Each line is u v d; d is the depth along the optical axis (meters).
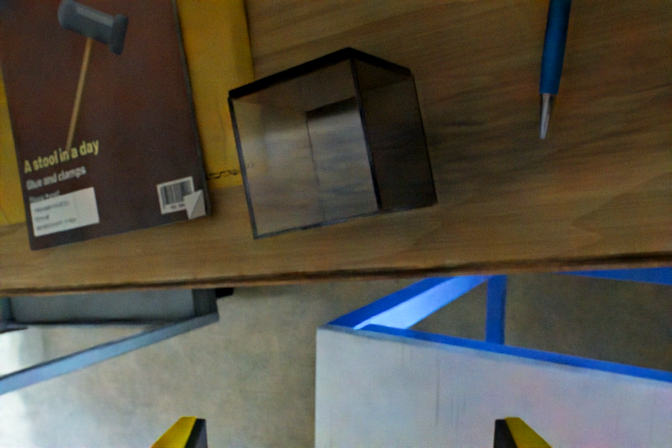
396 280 1.352
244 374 1.597
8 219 0.538
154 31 0.422
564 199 0.309
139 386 1.804
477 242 0.334
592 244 0.304
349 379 0.527
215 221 0.426
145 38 0.427
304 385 1.504
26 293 0.540
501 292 1.031
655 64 0.283
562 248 0.312
